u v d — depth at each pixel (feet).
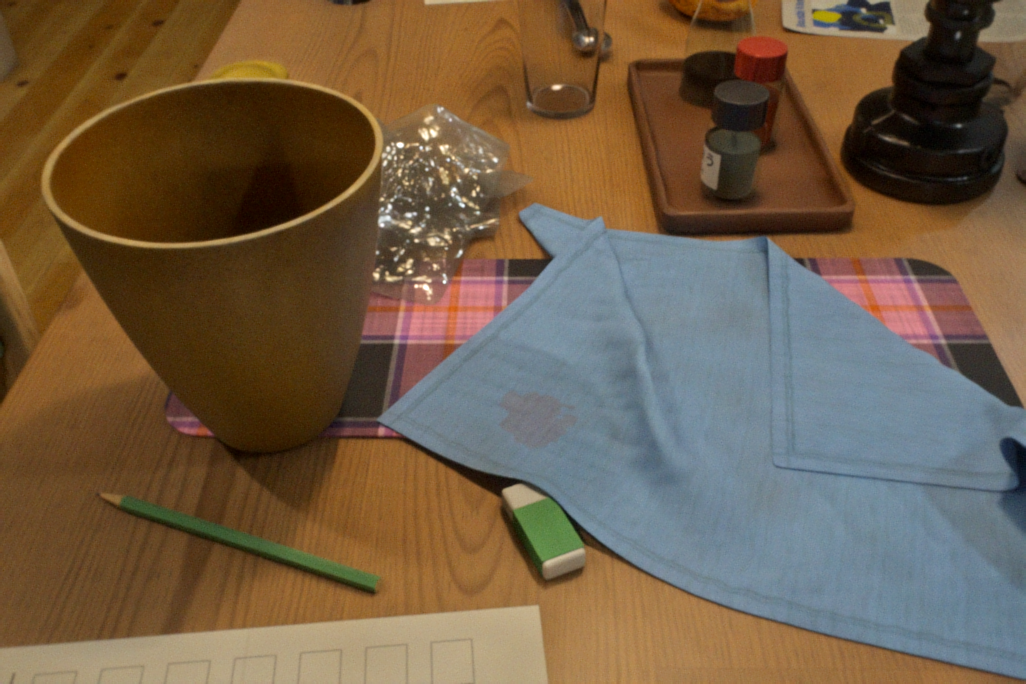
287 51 3.005
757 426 1.752
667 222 2.207
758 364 1.876
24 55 8.532
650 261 2.132
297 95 1.662
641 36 3.034
